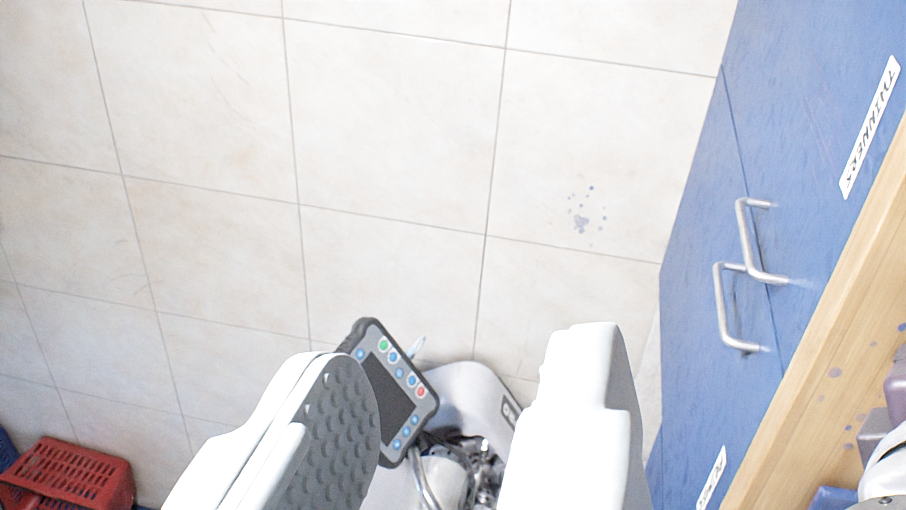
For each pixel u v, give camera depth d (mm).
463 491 1790
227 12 1522
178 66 1621
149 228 1929
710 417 956
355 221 1785
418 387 1629
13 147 1853
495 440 1883
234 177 1775
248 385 2240
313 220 1809
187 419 2406
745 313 878
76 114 1752
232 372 2217
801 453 695
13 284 2175
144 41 1599
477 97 1529
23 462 2532
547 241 1712
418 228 1761
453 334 1949
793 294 722
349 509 138
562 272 1757
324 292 1947
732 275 969
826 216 667
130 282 2067
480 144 1594
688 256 1289
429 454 1904
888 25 587
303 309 2000
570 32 1412
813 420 667
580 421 102
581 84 1470
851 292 578
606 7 1371
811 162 732
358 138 1644
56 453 2699
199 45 1580
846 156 641
